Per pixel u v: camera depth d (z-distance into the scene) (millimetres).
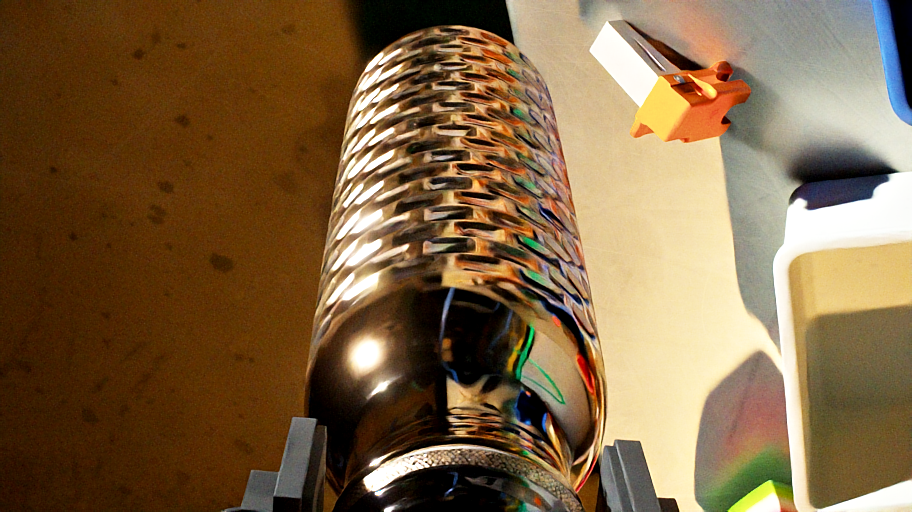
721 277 723
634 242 719
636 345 753
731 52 655
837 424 752
